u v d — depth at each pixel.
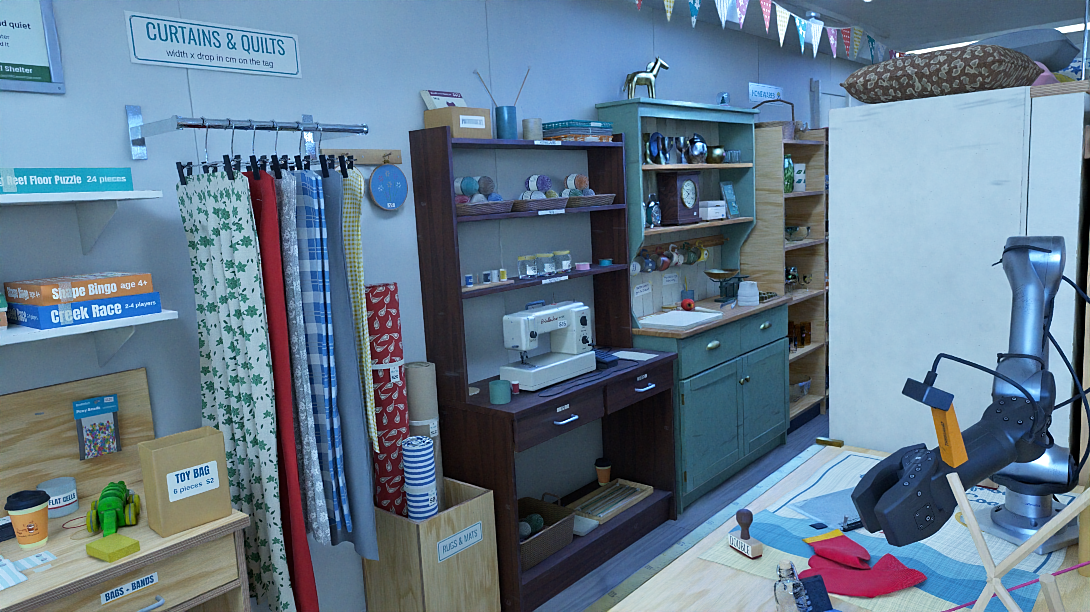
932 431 1.645
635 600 1.128
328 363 2.035
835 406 1.775
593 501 3.368
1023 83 1.665
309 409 1.976
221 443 1.754
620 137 3.361
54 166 1.893
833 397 1.775
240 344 1.899
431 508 2.460
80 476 1.942
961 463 1.005
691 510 3.567
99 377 1.962
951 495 1.015
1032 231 1.474
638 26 3.756
